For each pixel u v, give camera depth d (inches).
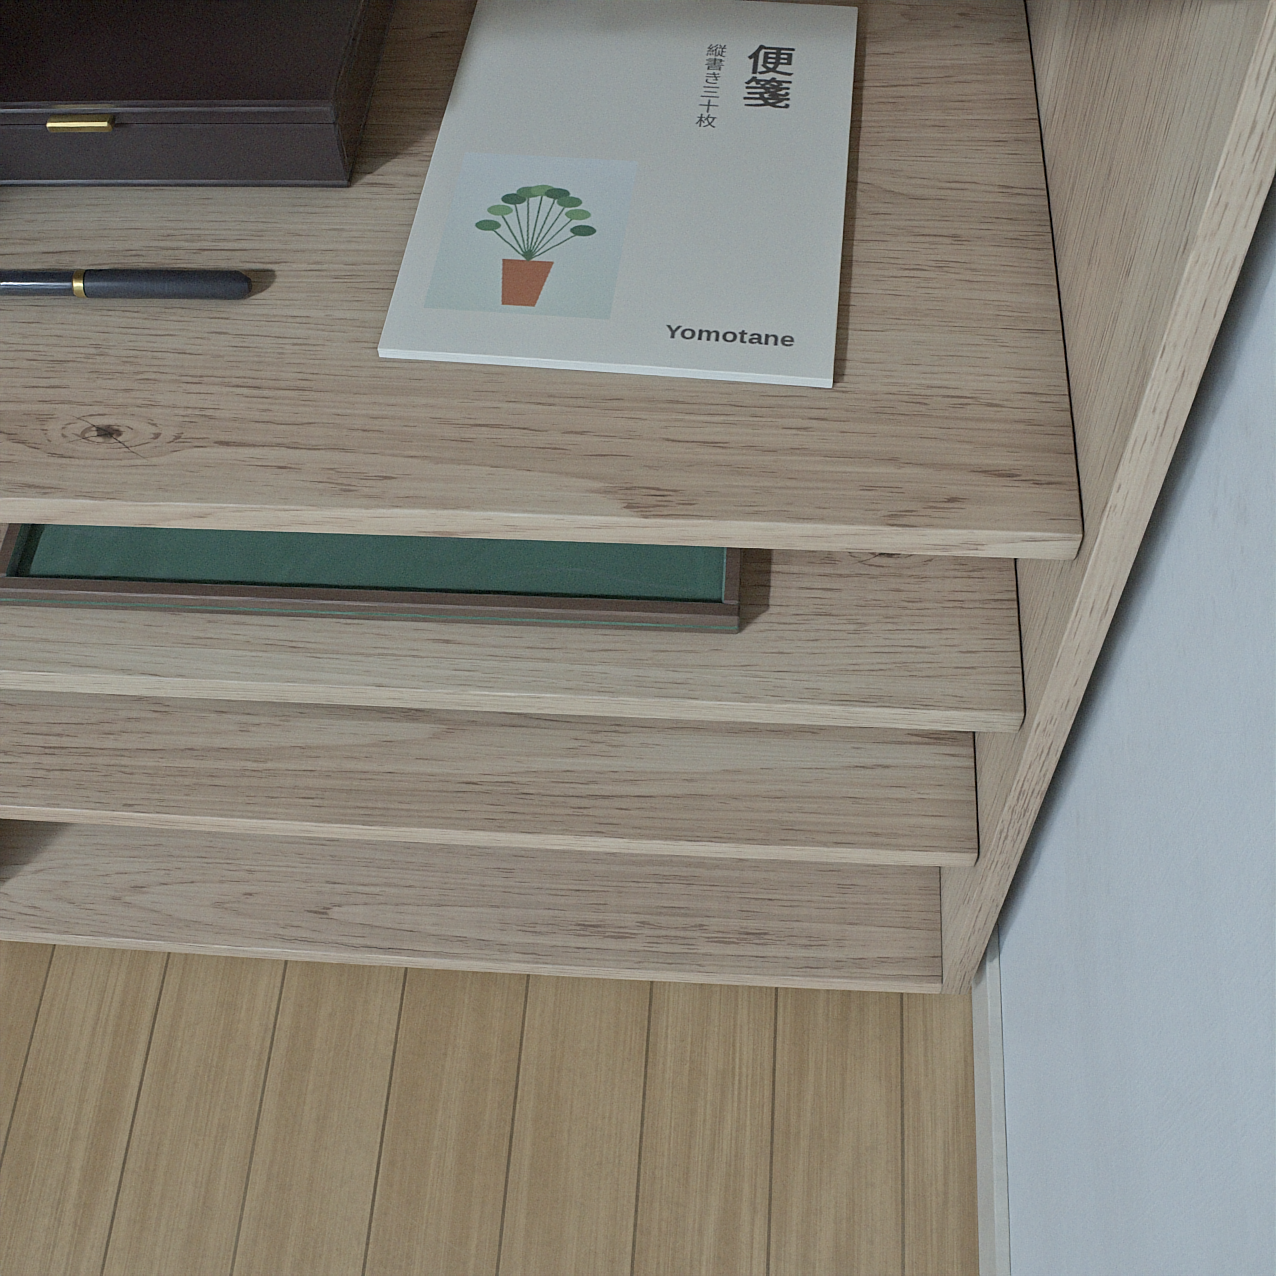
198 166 27.10
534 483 23.89
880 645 28.26
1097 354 22.72
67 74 26.45
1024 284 25.77
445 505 23.72
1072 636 24.46
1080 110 24.35
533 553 29.22
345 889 38.48
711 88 28.20
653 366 24.78
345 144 26.91
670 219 26.47
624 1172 36.51
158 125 26.41
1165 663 23.14
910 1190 36.09
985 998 36.34
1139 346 20.19
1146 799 23.91
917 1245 35.43
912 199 26.86
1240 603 19.64
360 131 27.96
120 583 28.75
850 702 27.67
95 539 29.68
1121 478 21.24
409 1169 36.66
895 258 26.14
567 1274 35.33
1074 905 28.71
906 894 38.02
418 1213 36.12
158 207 27.32
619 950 37.49
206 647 28.63
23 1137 37.20
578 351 24.98
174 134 26.53
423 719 34.09
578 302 25.53
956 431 24.20
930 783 32.96
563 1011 38.59
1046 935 31.18
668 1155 36.69
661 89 28.22
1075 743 29.29
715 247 26.10
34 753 33.90
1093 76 23.40
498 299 25.62
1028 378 24.72
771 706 27.72
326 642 28.61
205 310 25.98
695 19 29.25
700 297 25.52
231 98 25.94
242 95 25.97
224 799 33.21
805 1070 37.65
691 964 37.25
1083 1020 27.46
